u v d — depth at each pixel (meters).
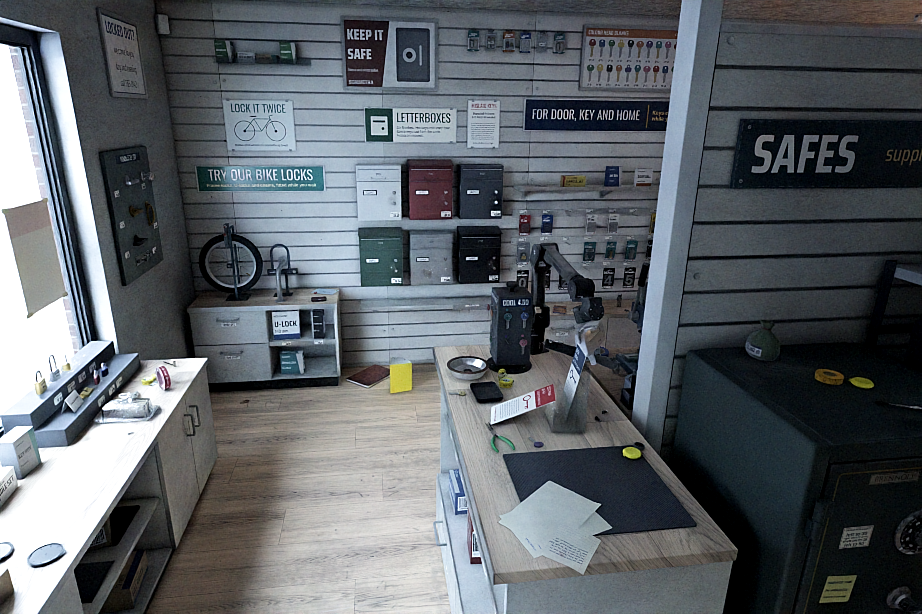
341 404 3.756
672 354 1.710
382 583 2.330
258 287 4.034
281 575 2.364
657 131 4.075
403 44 3.671
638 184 4.035
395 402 3.790
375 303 4.099
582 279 1.890
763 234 1.629
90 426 2.221
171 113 3.616
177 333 3.606
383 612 2.195
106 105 2.742
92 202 2.573
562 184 3.954
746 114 1.513
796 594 1.334
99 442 2.115
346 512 2.741
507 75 3.825
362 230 3.950
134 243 2.865
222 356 3.781
